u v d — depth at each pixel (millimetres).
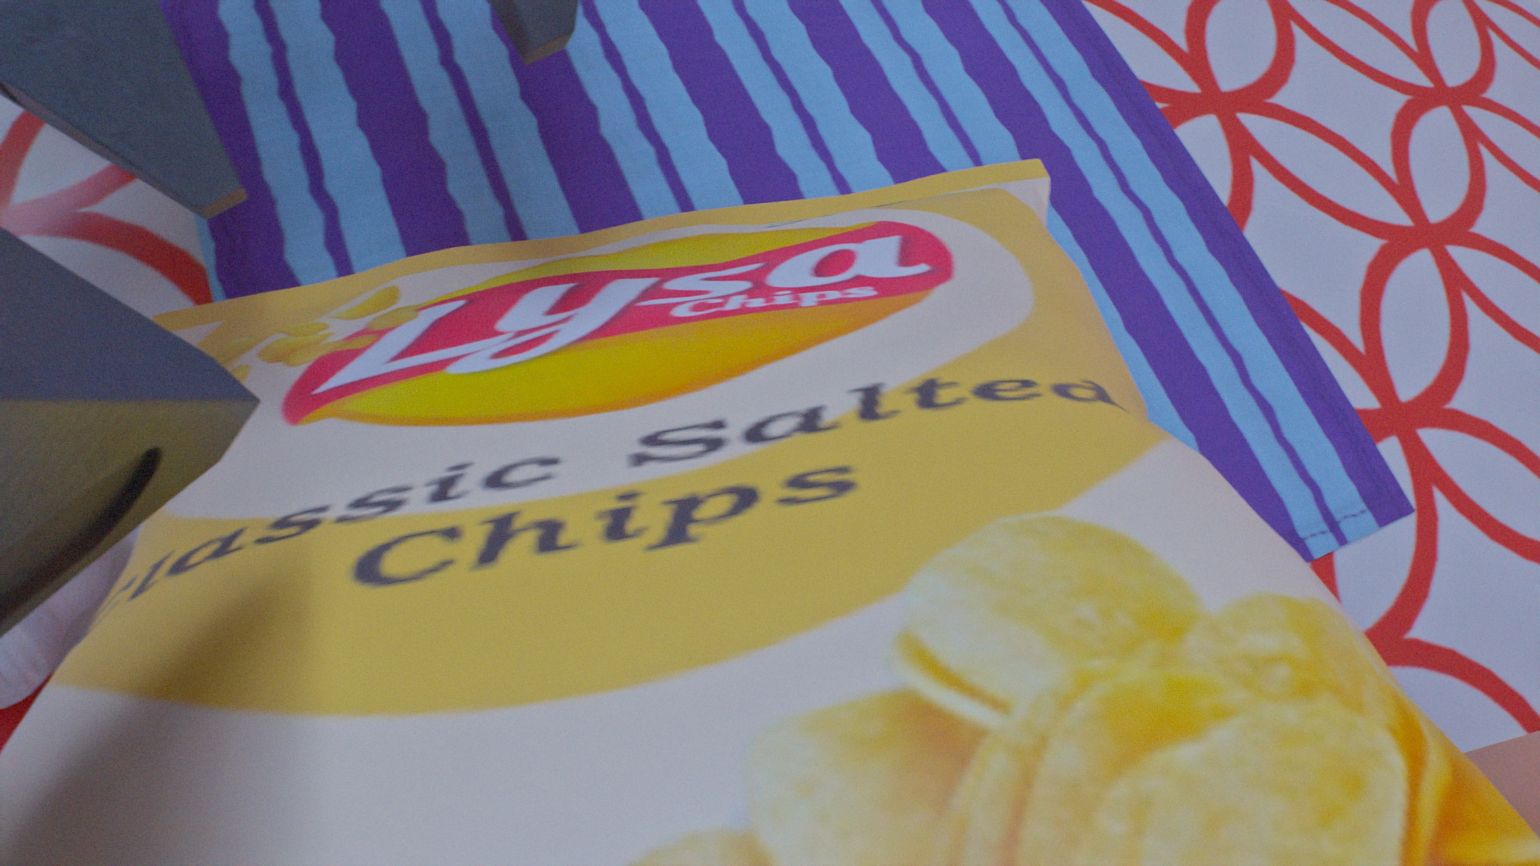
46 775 75
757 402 98
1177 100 330
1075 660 73
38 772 75
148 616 86
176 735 74
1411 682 255
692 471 90
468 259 172
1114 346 128
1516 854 66
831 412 95
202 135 98
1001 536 81
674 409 99
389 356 128
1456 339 312
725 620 78
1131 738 69
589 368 109
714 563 81
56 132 244
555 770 70
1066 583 77
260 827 69
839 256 138
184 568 90
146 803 71
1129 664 73
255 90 259
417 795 70
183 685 78
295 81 263
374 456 99
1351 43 368
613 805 69
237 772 72
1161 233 301
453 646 78
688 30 297
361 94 265
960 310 114
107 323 59
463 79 273
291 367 136
